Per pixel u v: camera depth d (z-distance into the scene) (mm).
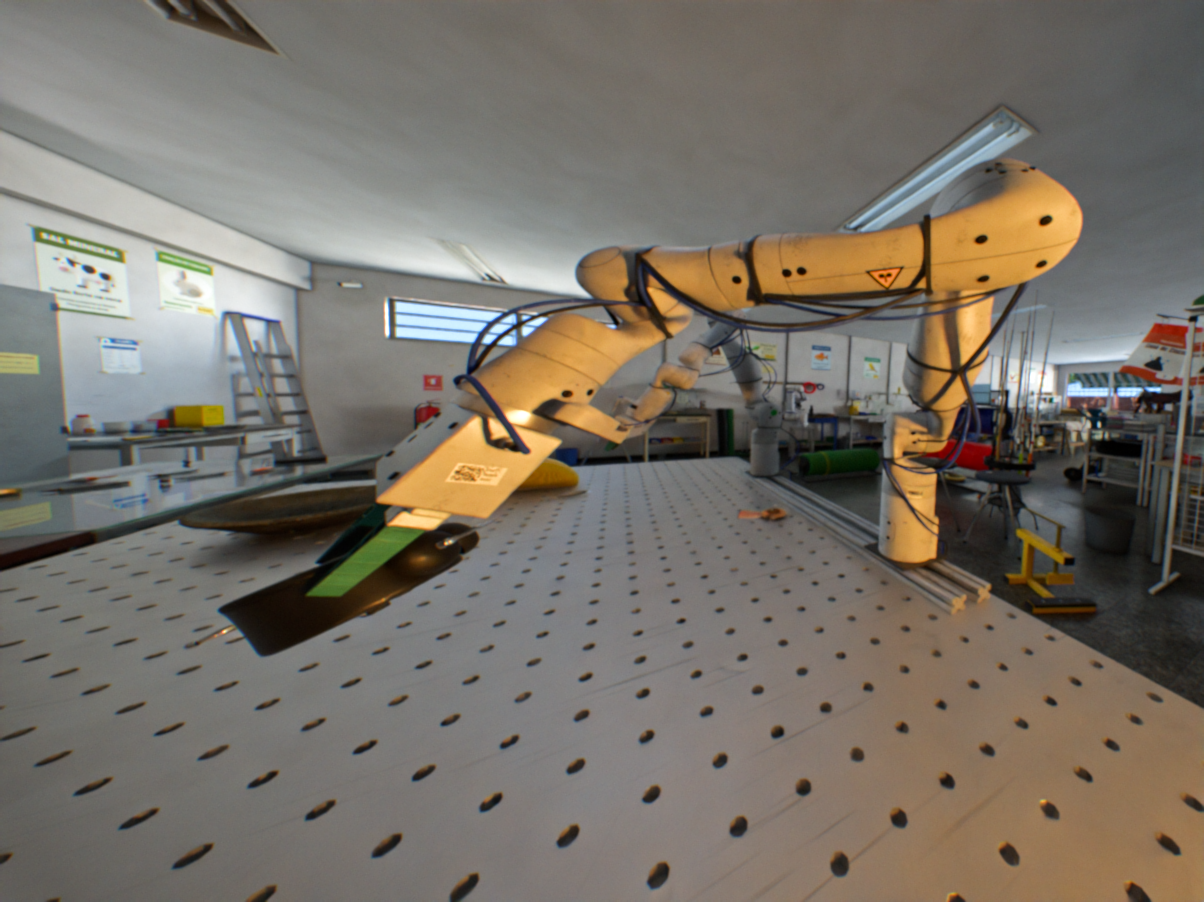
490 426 216
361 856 222
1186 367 1858
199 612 452
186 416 2565
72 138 1824
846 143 1713
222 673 359
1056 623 1567
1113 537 2309
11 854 219
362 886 209
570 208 2392
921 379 419
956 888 215
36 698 325
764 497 1031
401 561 216
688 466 1444
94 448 1863
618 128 1655
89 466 2161
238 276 2997
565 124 1639
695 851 229
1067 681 377
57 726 300
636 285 278
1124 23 1142
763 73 1353
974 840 238
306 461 1324
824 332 6669
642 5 1127
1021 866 226
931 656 409
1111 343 7073
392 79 1423
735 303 306
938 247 241
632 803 255
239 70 1400
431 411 3947
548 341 264
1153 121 1532
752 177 2000
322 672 363
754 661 394
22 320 1621
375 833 234
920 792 267
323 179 2130
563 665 381
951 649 421
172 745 287
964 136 1645
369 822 240
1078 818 253
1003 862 227
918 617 481
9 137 1796
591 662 386
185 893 204
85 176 2053
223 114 1633
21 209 1903
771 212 2375
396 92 1485
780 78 1372
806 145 1734
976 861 228
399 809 247
